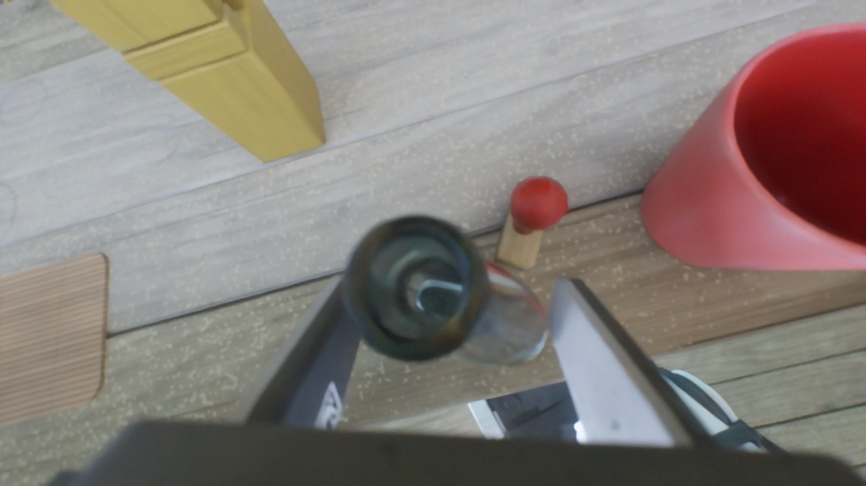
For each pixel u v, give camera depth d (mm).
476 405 845
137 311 244
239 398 217
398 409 202
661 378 59
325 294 90
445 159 242
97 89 311
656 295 199
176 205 264
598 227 214
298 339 71
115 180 279
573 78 246
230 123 210
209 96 186
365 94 268
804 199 179
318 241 239
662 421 51
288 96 203
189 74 171
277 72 195
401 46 275
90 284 252
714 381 955
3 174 299
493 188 231
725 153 123
